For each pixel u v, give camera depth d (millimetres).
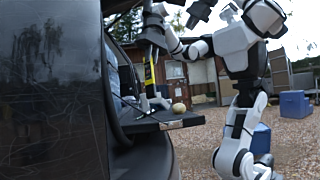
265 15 360
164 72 6034
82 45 165
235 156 564
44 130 122
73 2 155
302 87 3316
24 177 96
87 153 157
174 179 337
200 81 10118
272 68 4071
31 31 117
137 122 478
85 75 167
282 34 524
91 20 177
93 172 160
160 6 548
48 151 122
